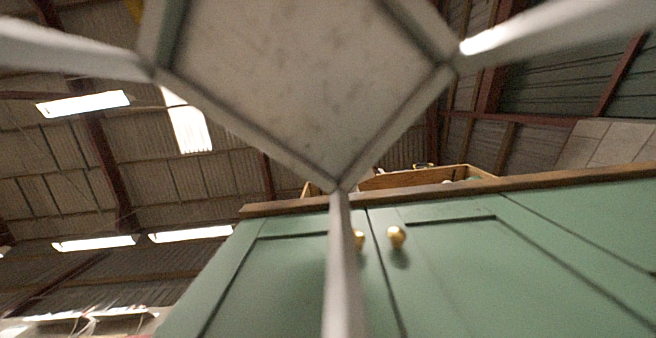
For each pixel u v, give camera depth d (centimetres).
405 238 25.7
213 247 400.7
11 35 11.3
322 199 40.7
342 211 21.9
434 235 29.5
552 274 21.3
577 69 179.3
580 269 20.8
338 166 28.7
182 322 20.9
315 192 117.2
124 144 464.9
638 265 20.4
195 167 471.4
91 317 263.4
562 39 10.8
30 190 501.1
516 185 37.0
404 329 17.6
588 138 158.2
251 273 27.0
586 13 9.2
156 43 19.3
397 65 22.2
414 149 446.4
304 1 19.4
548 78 204.1
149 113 444.6
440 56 20.4
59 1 397.0
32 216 493.1
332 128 25.8
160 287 291.7
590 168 38.4
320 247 30.1
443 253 26.0
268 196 427.5
